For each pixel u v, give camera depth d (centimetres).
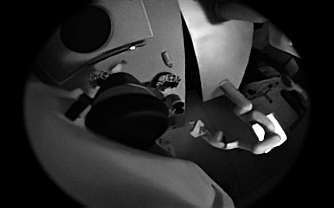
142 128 5.7
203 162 91.2
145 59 28.7
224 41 30.4
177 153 104.4
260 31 60.2
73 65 20.4
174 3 11.9
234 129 108.3
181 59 31.4
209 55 37.8
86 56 20.0
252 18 8.7
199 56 37.9
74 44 13.9
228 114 124.6
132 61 28.2
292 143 57.7
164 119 5.8
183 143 111.4
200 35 27.8
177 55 29.6
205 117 129.3
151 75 36.0
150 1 10.6
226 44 31.9
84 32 12.4
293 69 52.7
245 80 164.2
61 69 19.7
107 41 18.2
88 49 17.6
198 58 38.9
